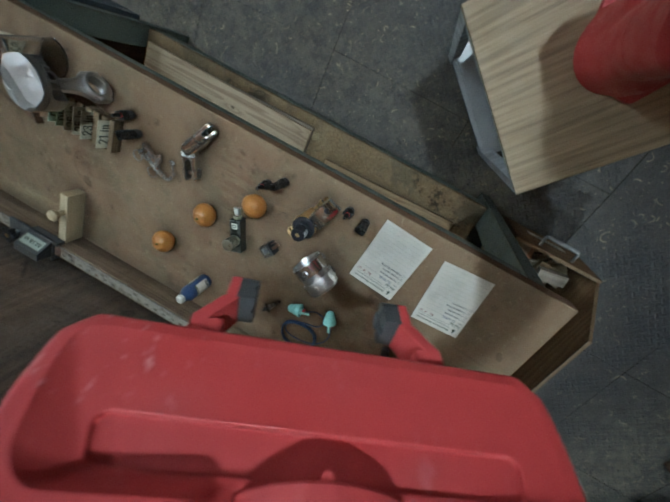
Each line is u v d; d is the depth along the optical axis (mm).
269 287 813
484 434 130
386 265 706
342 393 129
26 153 859
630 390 1574
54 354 113
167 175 769
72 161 828
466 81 1157
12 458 85
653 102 604
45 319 773
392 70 1335
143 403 110
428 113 1359
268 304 822
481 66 653
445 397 139
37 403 99
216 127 691
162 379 117
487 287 665
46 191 891
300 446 113
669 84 589
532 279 712
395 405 131
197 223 741
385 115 1405
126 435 104
